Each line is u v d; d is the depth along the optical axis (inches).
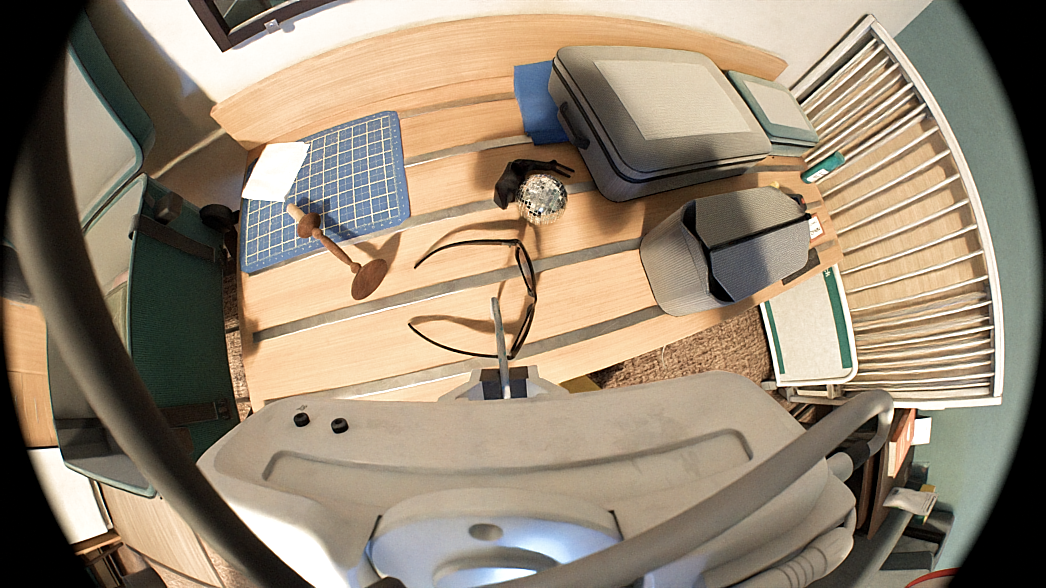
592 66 14.57
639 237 16.50
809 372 29.10
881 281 18.45
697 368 36.36
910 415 14.14
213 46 7.72
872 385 20.60
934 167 9.60
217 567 19.80
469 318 14.71
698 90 15.40
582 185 16.79
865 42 11.36
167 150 11.22
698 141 14.29
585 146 15.71
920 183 11.95
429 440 3.28
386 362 13.82
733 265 11.27
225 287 31.61
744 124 15.39
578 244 16.08
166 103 8.30
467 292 14.96
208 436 9.24
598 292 15.65
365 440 3.19
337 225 14.83
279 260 14.05
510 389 5.57
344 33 11.97
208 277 12.39
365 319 14.13
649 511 2.02
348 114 16.51
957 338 8.89
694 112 14.78
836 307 24.88
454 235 15.49
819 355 27.60
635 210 16.93
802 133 17.35
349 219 14.97
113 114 3.87
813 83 20.87
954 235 8.34
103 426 7.15
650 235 15.11
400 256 14.97
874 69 11.70
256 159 15.11
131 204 7.89
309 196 14.99
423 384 13.81
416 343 14.18
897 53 7.77
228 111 11.35
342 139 15.96
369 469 2.81
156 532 17.05
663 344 15.44
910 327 15.63
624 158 13.34
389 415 3.77
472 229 15.65
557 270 15.66
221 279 13.63
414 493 2.52
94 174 5.23
